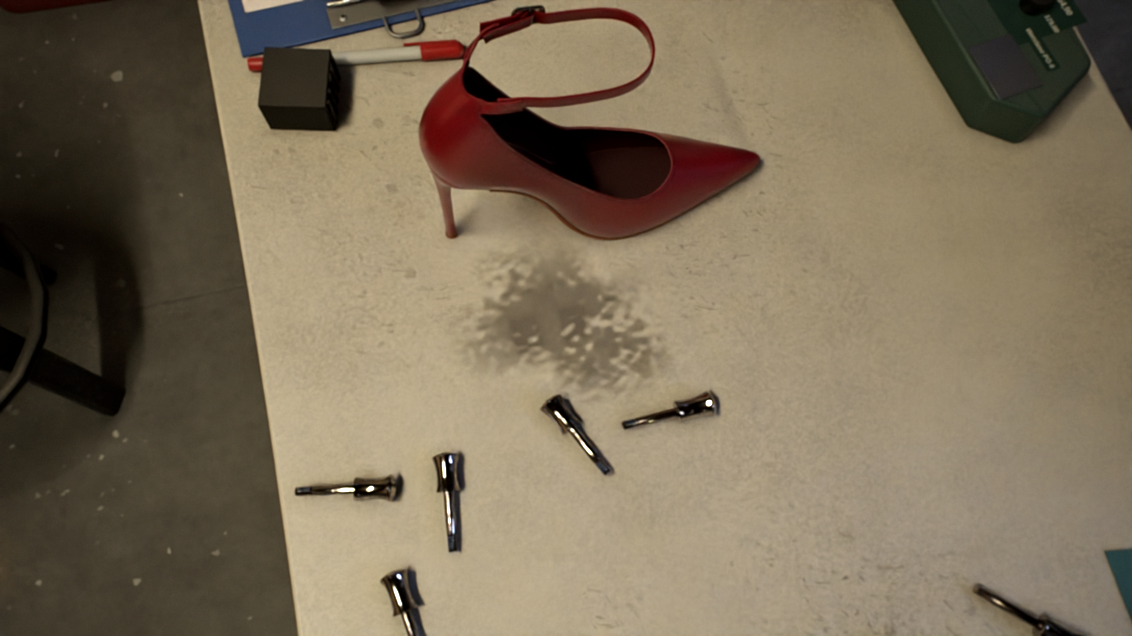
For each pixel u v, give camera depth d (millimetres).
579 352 577
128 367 1522
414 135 630
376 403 565
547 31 660
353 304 587
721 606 527
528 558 534
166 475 1462
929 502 549
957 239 607
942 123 637
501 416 563
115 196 1628
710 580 531
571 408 565
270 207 610
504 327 582
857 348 581
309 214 608
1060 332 586
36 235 1600
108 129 1673
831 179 622
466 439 558
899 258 602
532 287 592
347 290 590
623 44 657
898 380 574
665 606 526
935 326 587
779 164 626
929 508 547
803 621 525
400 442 557
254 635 1383
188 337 1541
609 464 553
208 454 1474
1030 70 608
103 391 1447
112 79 1708
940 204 616
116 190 1632
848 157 628
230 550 1424
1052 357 580
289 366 572
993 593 526
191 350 1533
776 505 547
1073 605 531
